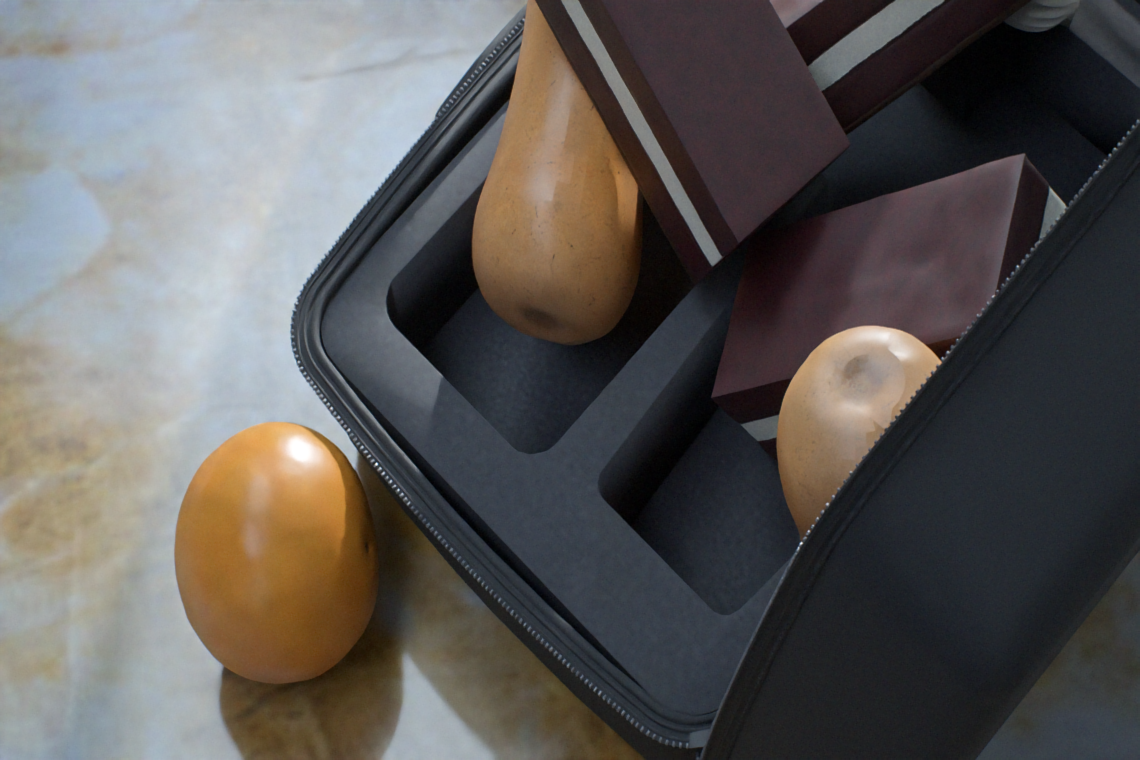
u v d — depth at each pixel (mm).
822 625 755
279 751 984
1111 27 1016
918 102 1061
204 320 1065
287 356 1055
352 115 1101
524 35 999
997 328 731
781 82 952
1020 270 731
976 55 1036
